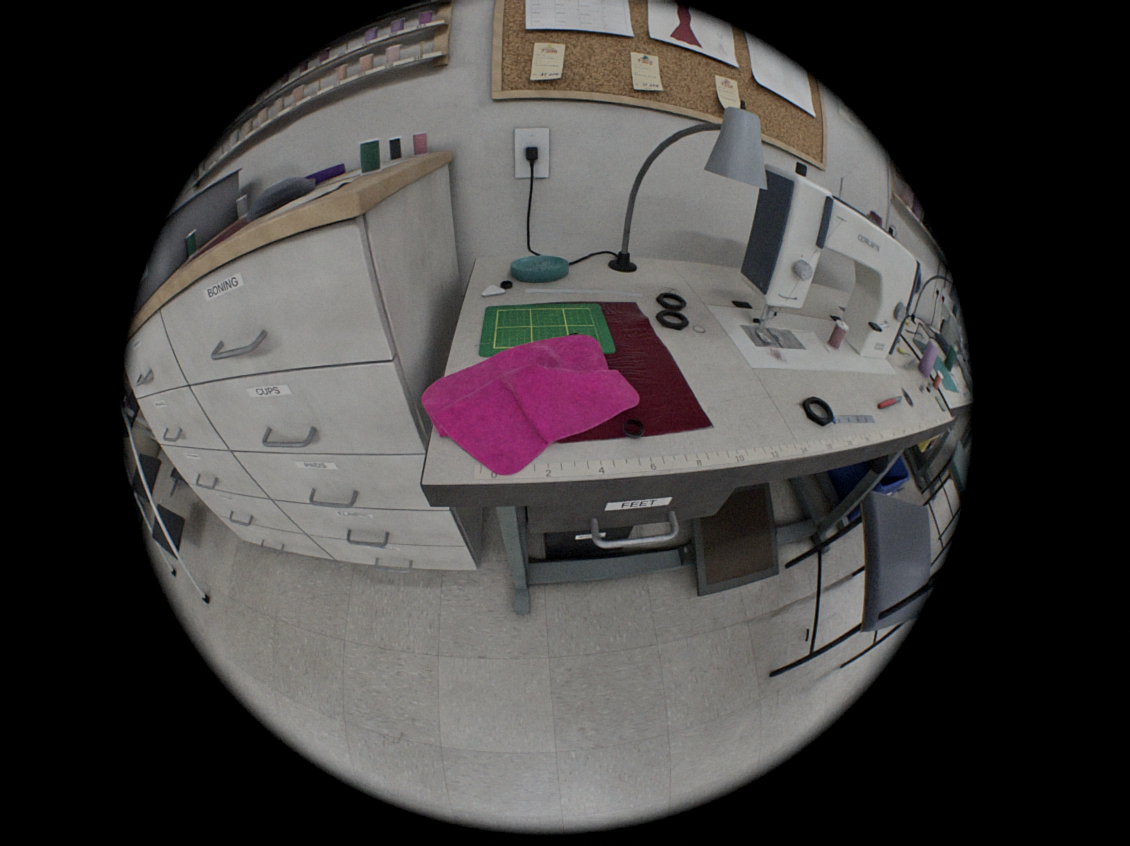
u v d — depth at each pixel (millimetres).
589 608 895
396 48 317
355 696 631
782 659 693
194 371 344
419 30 302
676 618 857
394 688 681
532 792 457
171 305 249
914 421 372
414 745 548
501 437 354
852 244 333
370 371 390
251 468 526
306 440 432
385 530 695
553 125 556
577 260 673
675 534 374
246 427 443
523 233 734
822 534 941
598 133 570
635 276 641
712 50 348
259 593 793
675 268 686
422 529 689
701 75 424
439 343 594
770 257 392
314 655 696
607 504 368
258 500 617
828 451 339
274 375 377
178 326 279
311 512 643
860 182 521
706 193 661
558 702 694
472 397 380
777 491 1150
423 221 464
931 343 426
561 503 346
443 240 598
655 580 949
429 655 773
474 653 791
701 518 917
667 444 351
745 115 250
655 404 392
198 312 279
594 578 924
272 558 905
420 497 595
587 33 368
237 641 608
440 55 365
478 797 421
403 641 793
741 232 727
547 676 751
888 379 455
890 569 418
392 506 618
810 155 516
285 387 393
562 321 507
